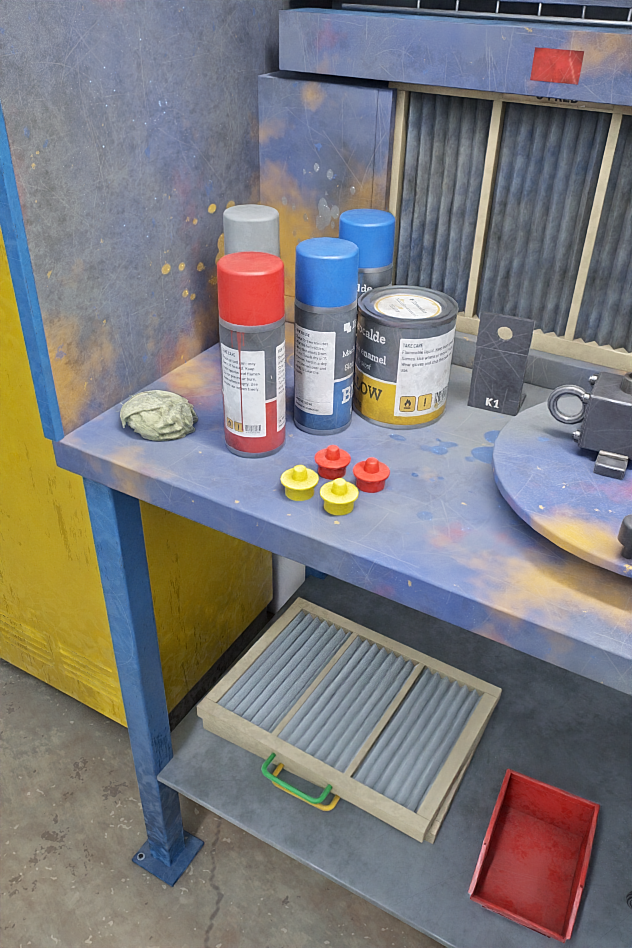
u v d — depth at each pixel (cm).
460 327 102.2
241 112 96.9
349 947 124.2
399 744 121.1
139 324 92.1
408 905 104.1
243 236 88.4
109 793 145.6
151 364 96.3
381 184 96.3
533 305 96.7
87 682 147.0
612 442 74.4
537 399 96.1
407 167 96.0
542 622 64.5
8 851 136.0
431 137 93.7
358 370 89.2
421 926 101.9
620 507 70.3
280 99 97.5
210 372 100.2
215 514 78.6
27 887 130.9
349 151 96.3
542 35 79.0
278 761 119.0
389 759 118.8
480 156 91.5
